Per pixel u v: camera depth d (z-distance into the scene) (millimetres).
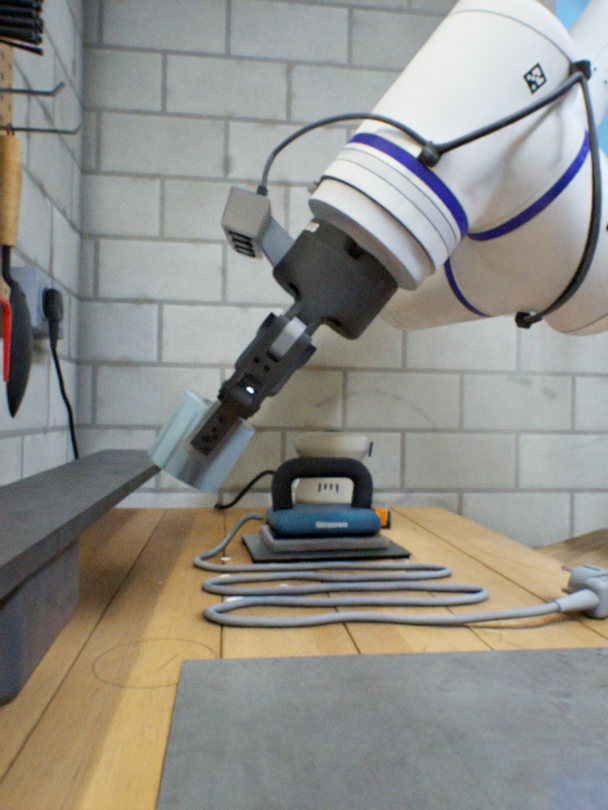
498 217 408
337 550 656
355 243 384
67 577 326
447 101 364
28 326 714
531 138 376
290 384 1257
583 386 1331
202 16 1240
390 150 368
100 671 367
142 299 1223
